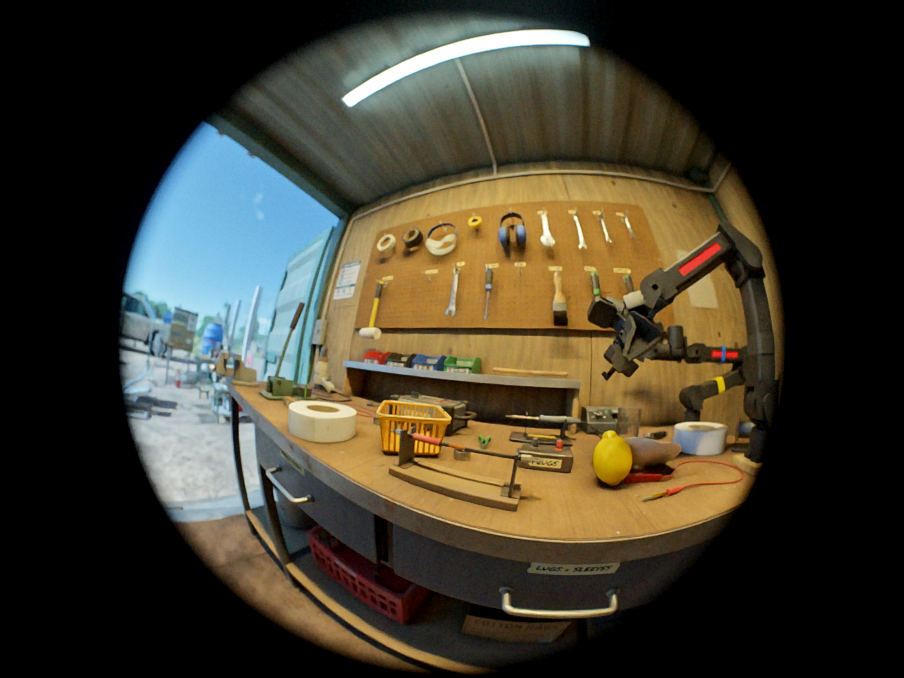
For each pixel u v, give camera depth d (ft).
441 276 3.188
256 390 1.870
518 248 2.804
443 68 1.398
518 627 0.640
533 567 0.468
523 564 0.486
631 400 1.957
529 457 0.732
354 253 4.302
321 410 1.395
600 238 2.358
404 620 0.832
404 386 3.145
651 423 1.778
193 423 3.612
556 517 0.559
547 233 2.509
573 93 1.401
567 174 2.756
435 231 3.428
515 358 2.623
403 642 0.560
